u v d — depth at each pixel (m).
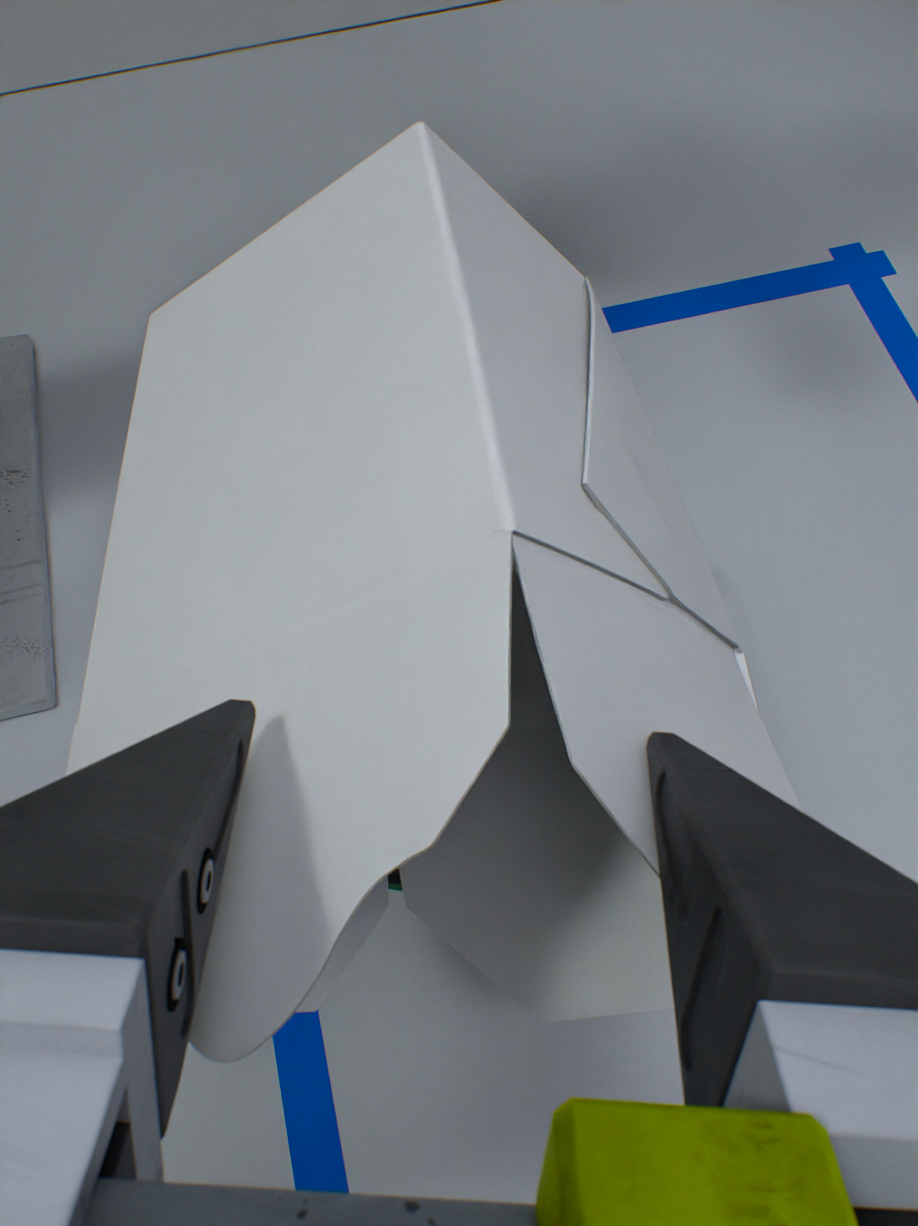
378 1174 0.361
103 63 0.645
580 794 0.244
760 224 0.567
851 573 0.464
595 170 0.592
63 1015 0.095
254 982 0.144
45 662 0.450
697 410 0.509
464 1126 0.367
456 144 0.607
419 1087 0.373
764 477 0.490
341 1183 0.360
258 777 0.165
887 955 0.105
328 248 0.211
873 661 0.443
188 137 0.620
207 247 0.576
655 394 0.515
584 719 0.152
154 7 0.624
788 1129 0.085
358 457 0.181
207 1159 0.365
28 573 0.471
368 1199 0.091
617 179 0.588
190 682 0.187
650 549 0.194
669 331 0.534
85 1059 0.096
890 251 0.554
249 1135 0.368
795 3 0.657
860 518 0.477
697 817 0.132
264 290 0.220
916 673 0.440
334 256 0.208
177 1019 0.118
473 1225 0.090
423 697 0.150
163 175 0.605
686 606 0.201
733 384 0.516
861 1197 0.096
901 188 0.576
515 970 0.249
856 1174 0.094
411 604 0.160
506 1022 0.382
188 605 0.196
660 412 0.510
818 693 0.437
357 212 0.209
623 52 0.641
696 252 0.559
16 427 0.510
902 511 0.478
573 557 0.168
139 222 0.588
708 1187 0.080
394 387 0.182
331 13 0.652
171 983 0.112
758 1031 0.103
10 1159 0.087
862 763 0.422
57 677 0.456
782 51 0.635
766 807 0.137
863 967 0.103
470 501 0.161
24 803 0.120
